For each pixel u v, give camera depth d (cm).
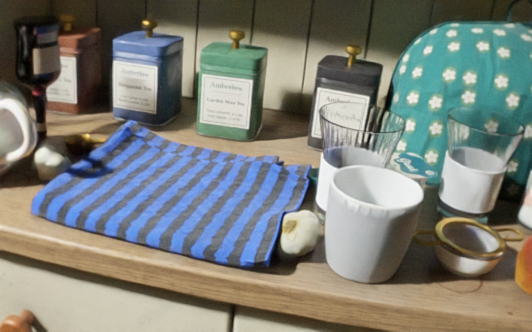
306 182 61.5
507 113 62.4
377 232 44.7
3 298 56.0
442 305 45.9
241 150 73.2
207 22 86.1
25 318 54.8
